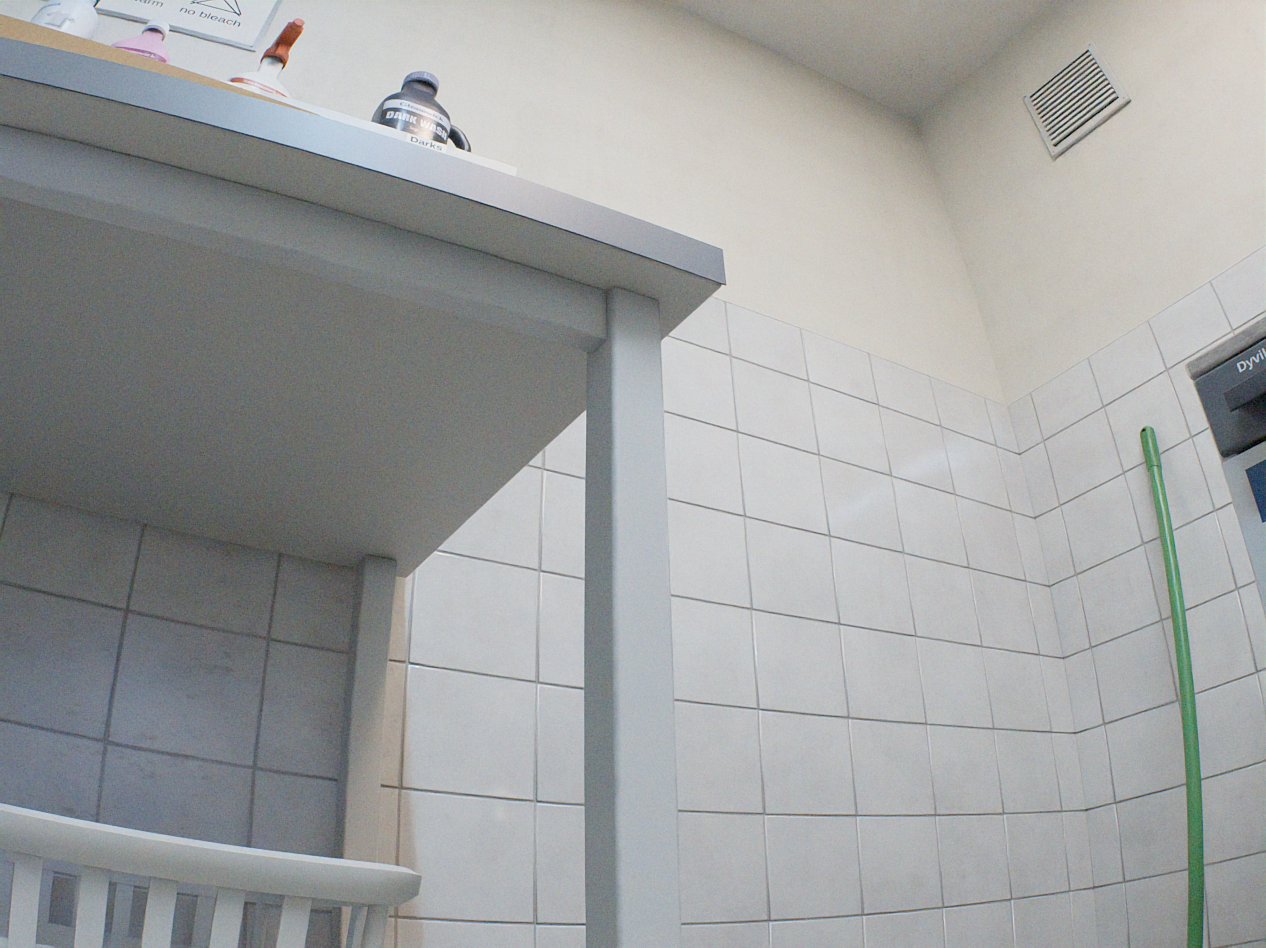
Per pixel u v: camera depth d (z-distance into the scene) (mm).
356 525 949
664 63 1930
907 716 1379
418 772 992
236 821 867
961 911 1252
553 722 1102
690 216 1697
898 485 1616
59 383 704
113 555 929
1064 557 1697
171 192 498
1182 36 1658
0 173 443
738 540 1377
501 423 781
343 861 453
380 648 967
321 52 1447
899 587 1499
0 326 630
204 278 603
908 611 1484
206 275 600
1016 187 2040
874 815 1264
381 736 922
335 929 814
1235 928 1149
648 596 524
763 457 1482
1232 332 1473
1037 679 1571
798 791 1221
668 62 1941
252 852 429
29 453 805
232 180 523
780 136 2006
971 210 2160
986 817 1362
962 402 1839
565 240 588
